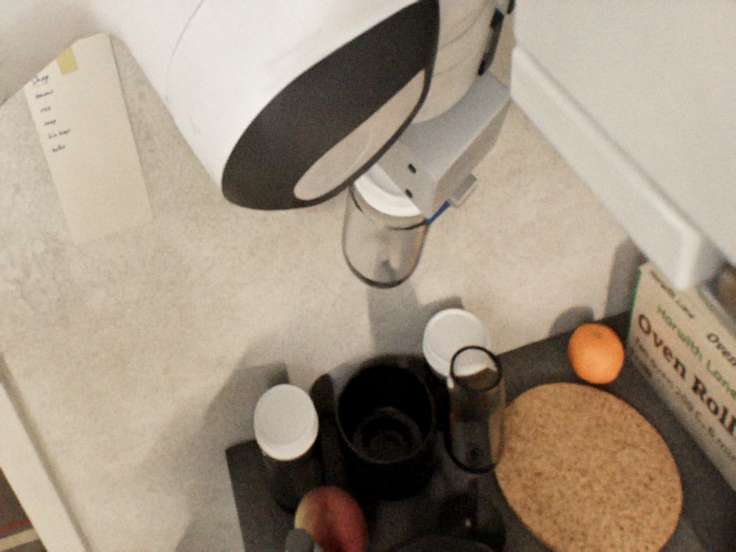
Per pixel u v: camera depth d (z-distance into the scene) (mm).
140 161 718
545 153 785
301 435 803
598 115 185
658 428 827
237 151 290
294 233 793
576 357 873
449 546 588
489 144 458
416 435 888
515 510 802
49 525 964
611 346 856
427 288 866
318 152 284
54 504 943
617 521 766
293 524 871
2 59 325
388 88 282
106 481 966
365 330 888
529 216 829
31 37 332
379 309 872
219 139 295
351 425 914
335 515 786
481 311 900
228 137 291
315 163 293
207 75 293
